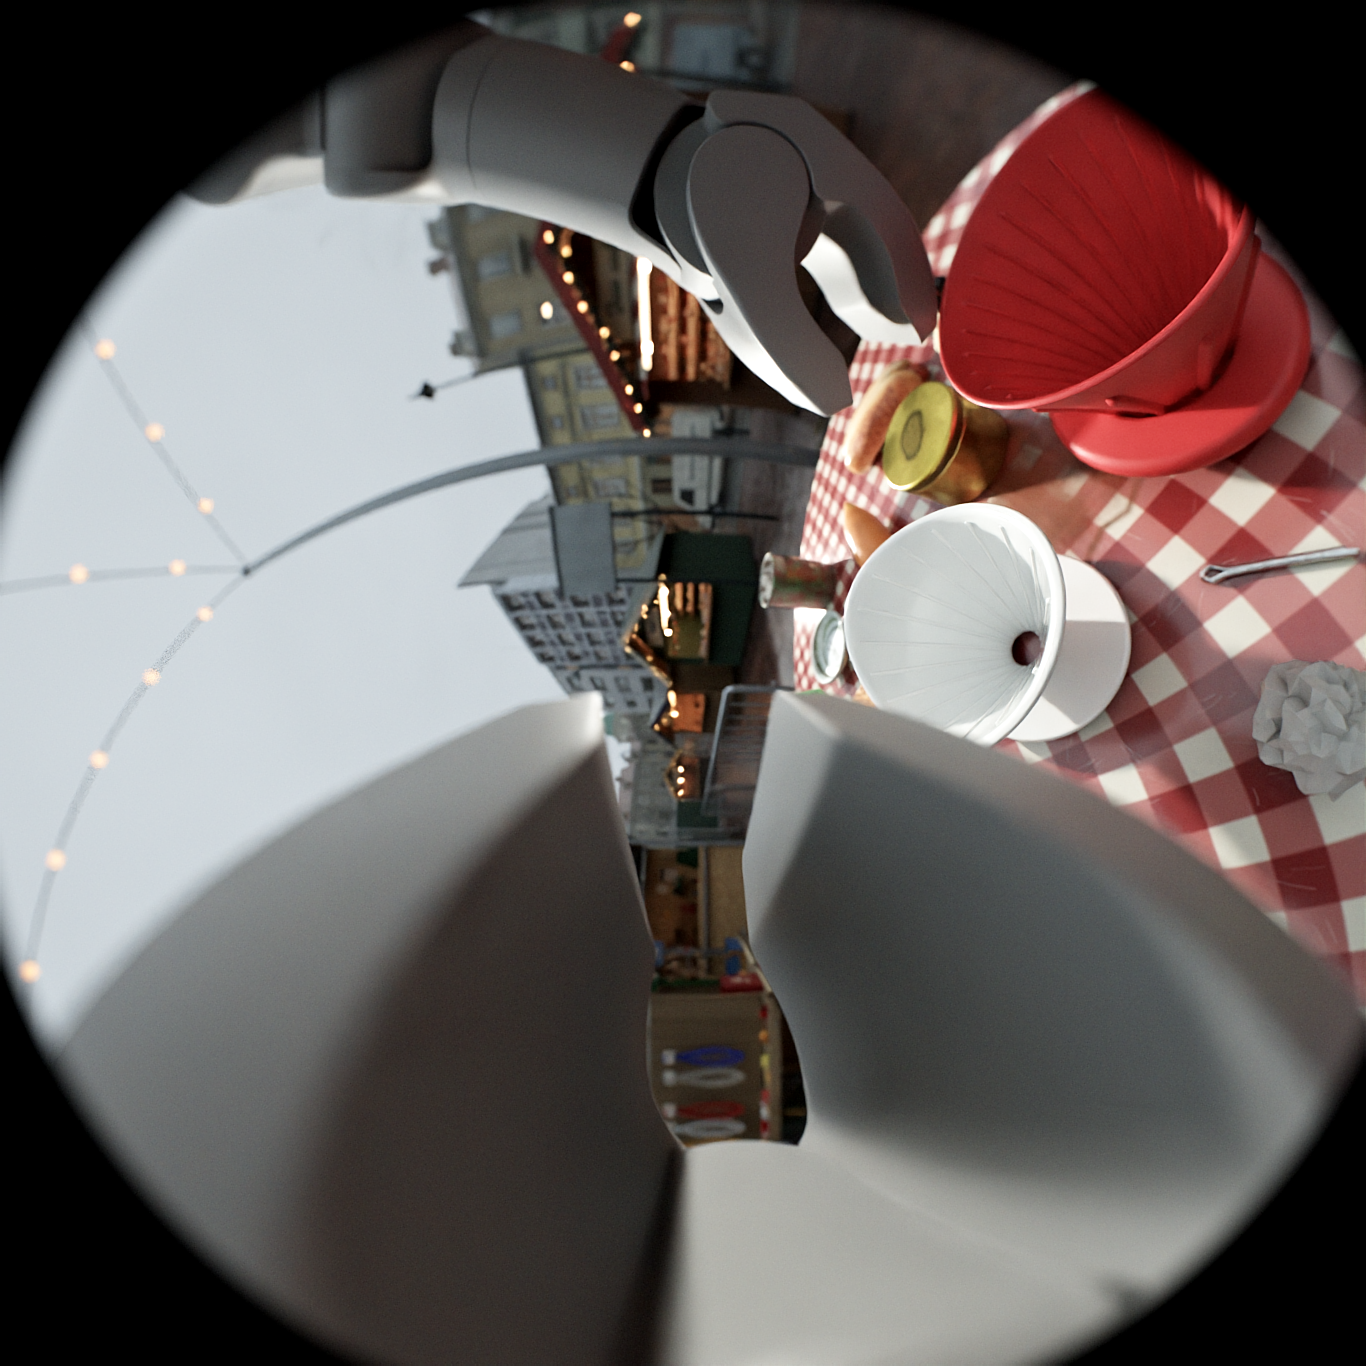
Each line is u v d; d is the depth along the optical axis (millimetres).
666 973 3566
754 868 65
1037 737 99
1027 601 85
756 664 5571
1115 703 65
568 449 846
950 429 92
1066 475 66
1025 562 66
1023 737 107
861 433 186
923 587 126
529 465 875
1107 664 64
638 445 864
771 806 54
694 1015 906
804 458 898
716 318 79
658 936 3857
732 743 8957
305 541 797
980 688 115
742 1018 903
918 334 56
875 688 149
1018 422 78
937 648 136
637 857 4340
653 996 942
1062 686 86
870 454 201
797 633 501
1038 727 99
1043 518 86
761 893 57
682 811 10628
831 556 349
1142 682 53
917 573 122
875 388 148
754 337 66
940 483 122
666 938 3849
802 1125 673
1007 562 79
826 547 361
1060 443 62
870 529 210
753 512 5528
